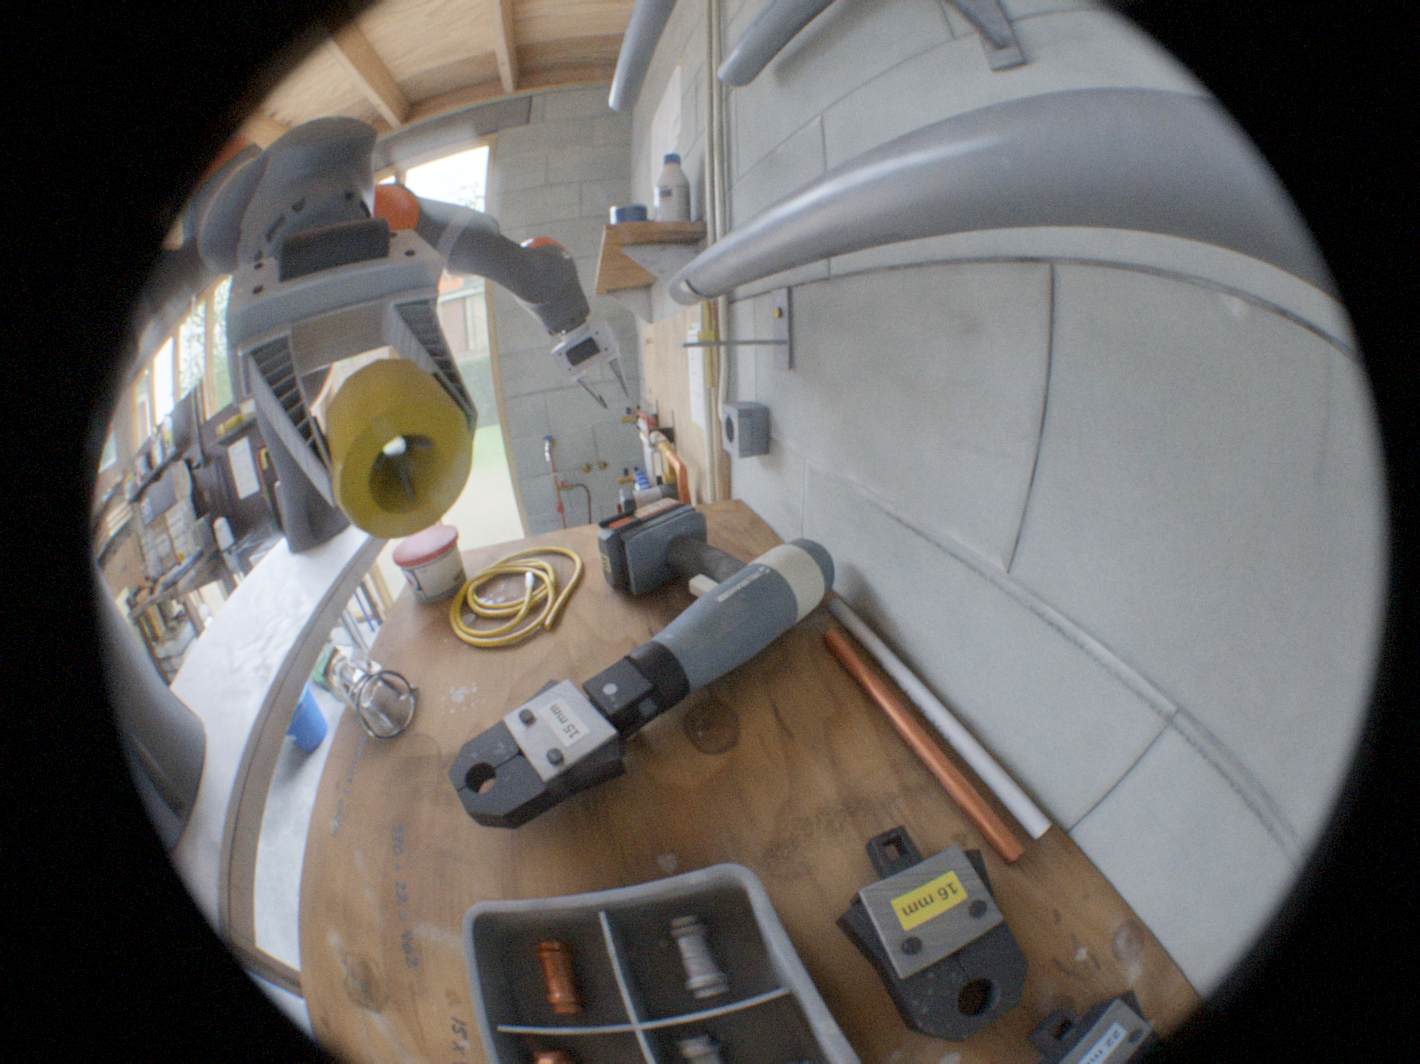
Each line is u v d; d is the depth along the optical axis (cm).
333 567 45.8
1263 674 6.0
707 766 26.7
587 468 183.9
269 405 6.6
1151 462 12.5
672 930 14.4
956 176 8.5
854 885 18.0
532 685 33.2
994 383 21.3
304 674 29.7
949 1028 7.2
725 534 59.2
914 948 11.8
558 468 183.5
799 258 21.1
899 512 33.5
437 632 38.9
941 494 28.3
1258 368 5.0
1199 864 6.0
